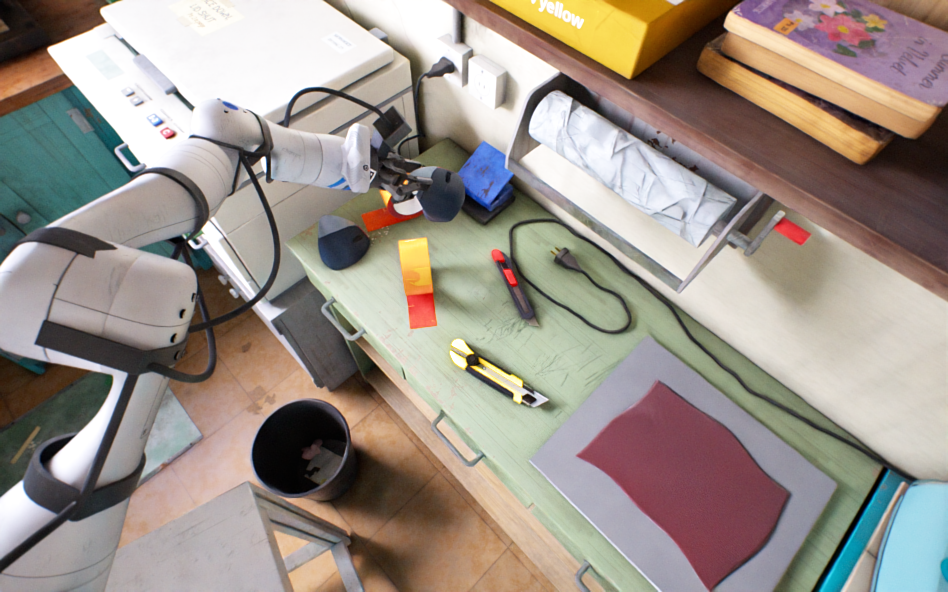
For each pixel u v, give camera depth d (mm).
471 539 1449
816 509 745
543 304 933
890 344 668
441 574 1402
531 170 1013
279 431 1395
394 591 1380
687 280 684
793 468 775
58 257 315
